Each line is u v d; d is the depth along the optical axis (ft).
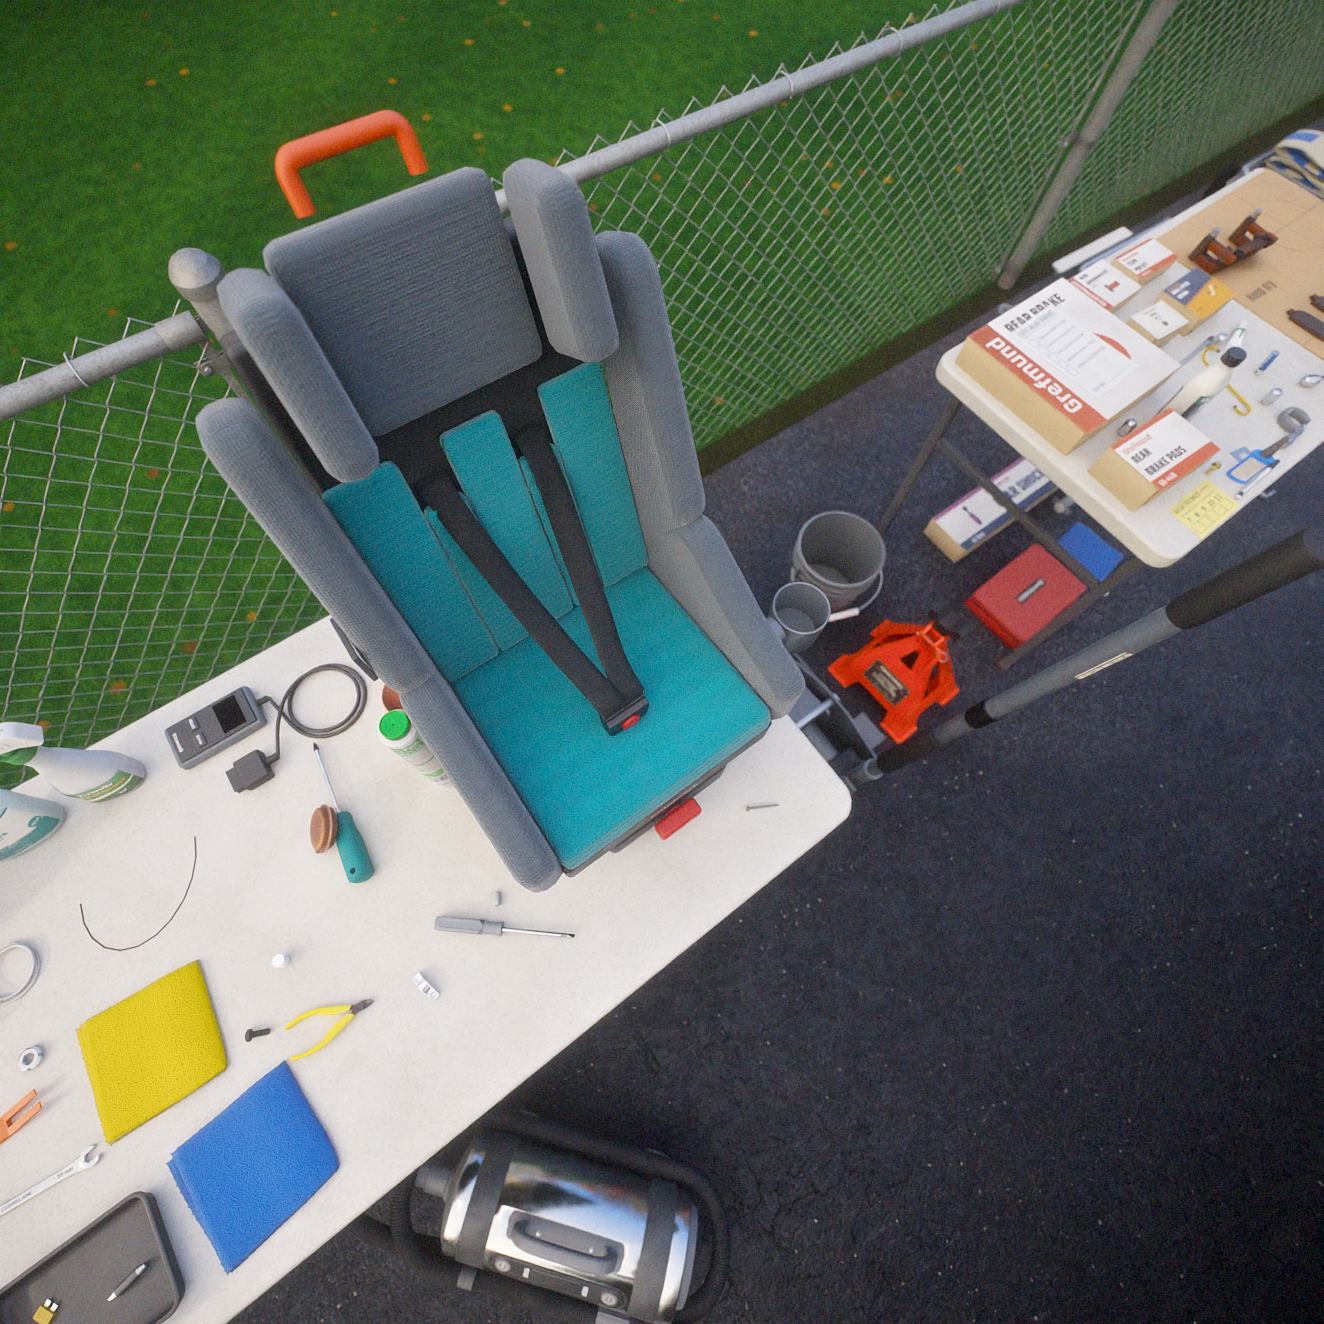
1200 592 2.145
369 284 1.775
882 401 7.559
